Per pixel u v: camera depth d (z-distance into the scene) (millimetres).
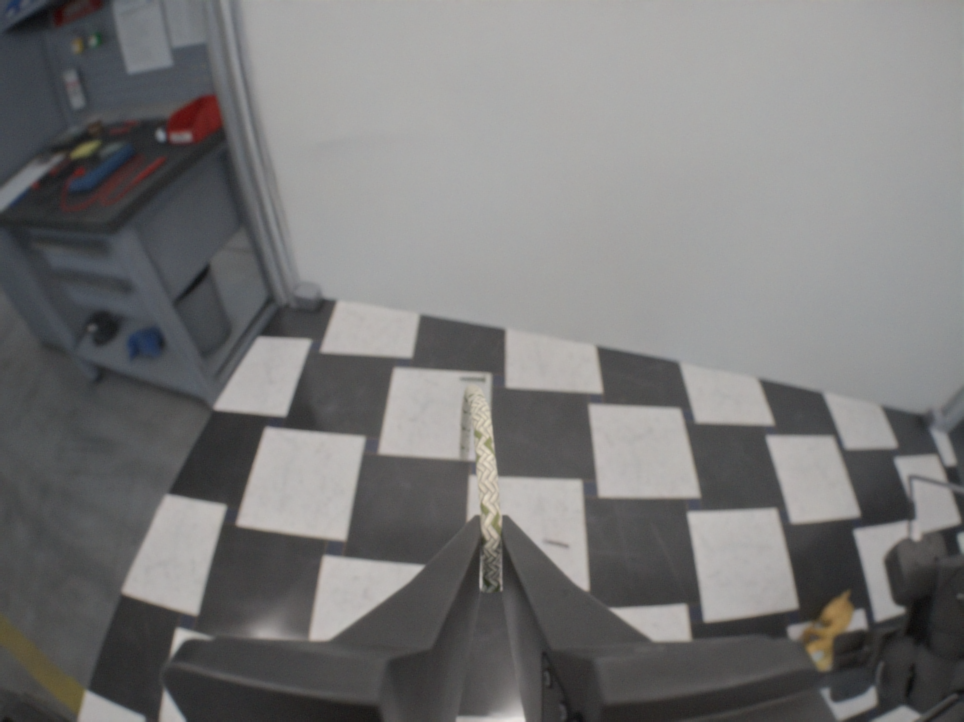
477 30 337
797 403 558
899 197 341
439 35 345
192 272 1165
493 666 357
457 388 546
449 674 75
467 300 586
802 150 346
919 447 516
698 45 306
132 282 954
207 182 1127
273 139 448
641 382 567
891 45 239
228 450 472
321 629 366
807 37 269
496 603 394
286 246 555
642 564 421
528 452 497
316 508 441
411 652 54
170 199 1004
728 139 362
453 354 578
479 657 362
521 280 544
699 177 398
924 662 164
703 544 434
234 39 342
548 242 495
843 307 462
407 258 550
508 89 374
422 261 550
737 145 364
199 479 447
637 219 450
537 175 436
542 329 599
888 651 216
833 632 327
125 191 825
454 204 481
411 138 428
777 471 491
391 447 491
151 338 1383
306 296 595
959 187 301
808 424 537
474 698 339
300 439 489
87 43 903
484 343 593
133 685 300
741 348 550
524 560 92
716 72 319
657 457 499
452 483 469
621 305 542
